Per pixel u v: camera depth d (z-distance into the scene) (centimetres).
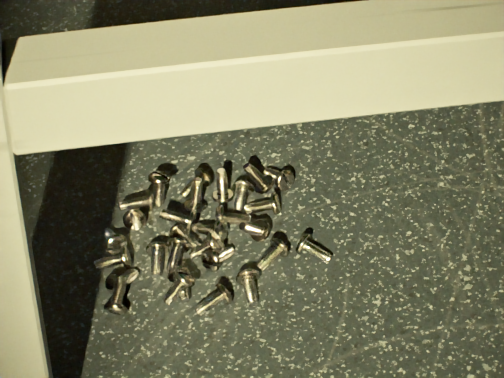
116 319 75.7
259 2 98.3
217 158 85.7
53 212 82.3
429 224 80.9
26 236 59.7
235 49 55.9
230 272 78.3
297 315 75.7
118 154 86.1
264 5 98.0
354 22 57.2
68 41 56.6
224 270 78.4
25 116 55.4
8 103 55.0
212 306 75.7
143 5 98.3
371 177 84.1
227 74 55.7
